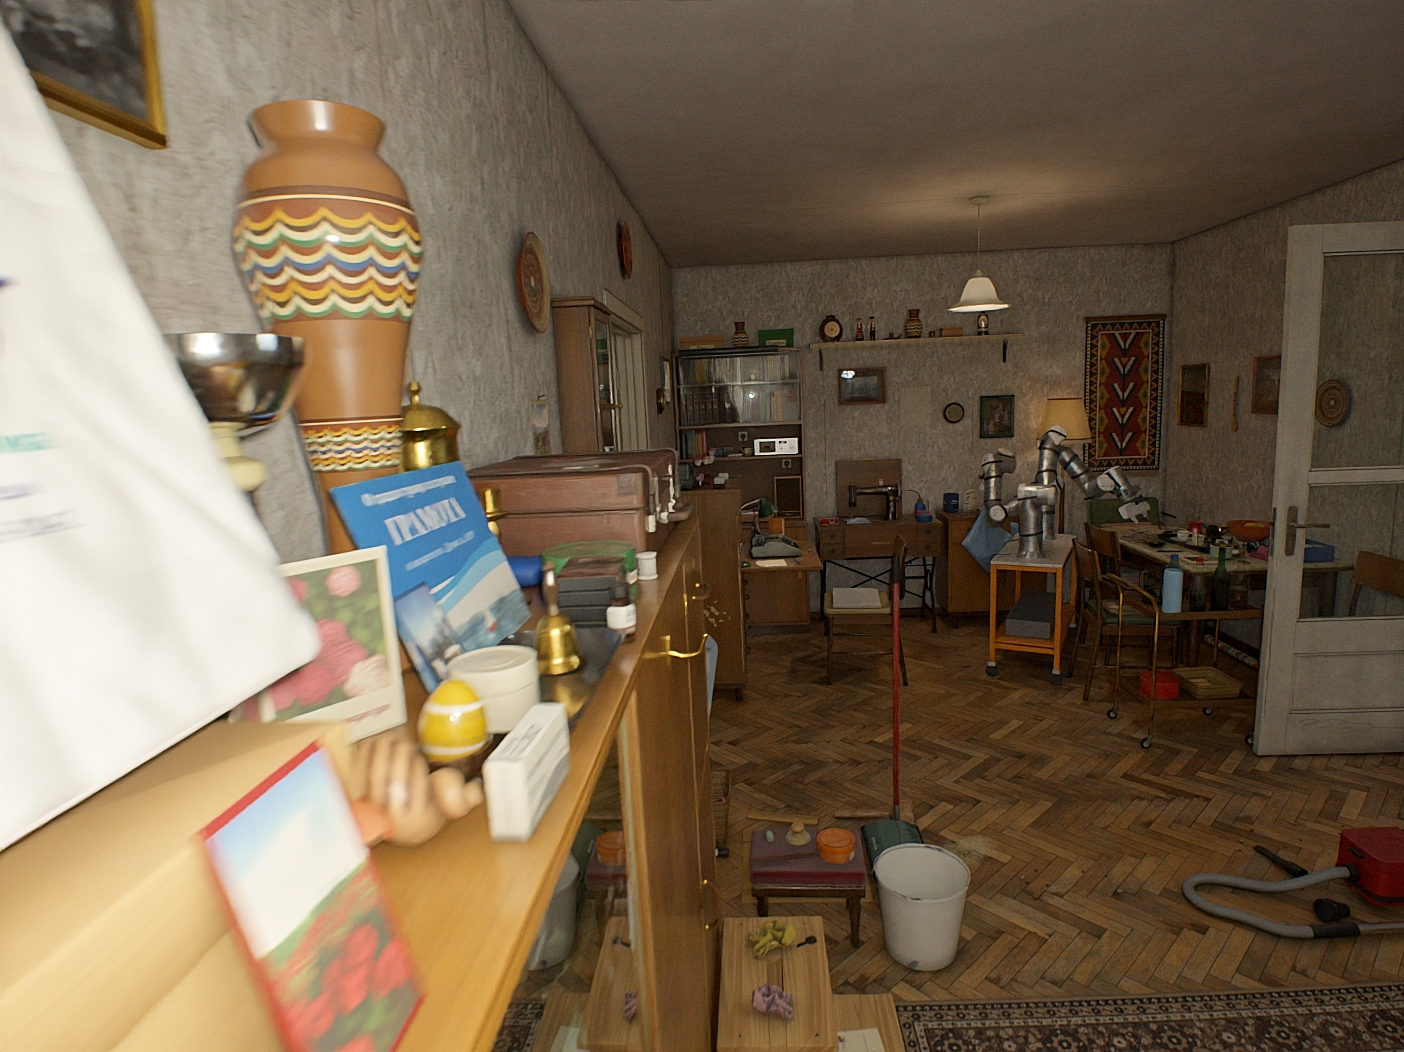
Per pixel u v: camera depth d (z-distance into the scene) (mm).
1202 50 2141
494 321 1602
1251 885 2424
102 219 614
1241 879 2446
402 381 731
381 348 693
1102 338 5325
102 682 250
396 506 716
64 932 194
